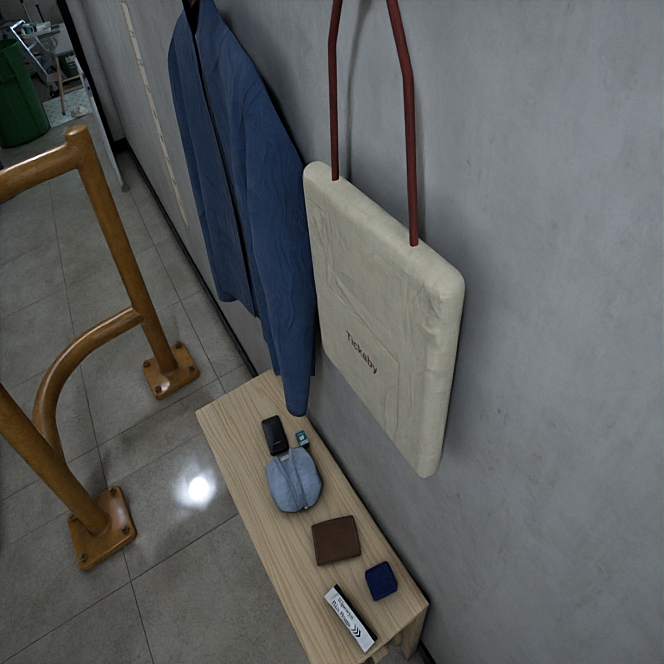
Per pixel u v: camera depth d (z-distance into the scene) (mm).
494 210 395
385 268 472
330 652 936
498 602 690
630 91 251
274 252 745
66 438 1909
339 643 947
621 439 357
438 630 1052
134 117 2633
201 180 1005
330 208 533
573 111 290
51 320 2439
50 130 4455
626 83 251
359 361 633
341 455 1215
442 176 439
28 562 1550
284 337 856
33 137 4310
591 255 322
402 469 847
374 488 1060
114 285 2598
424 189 472
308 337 872
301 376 920
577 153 300
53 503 1705
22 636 1385
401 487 890
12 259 2891
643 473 348
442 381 481
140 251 2804
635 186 272
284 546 1101
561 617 538
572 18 264
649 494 349
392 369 546
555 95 297
